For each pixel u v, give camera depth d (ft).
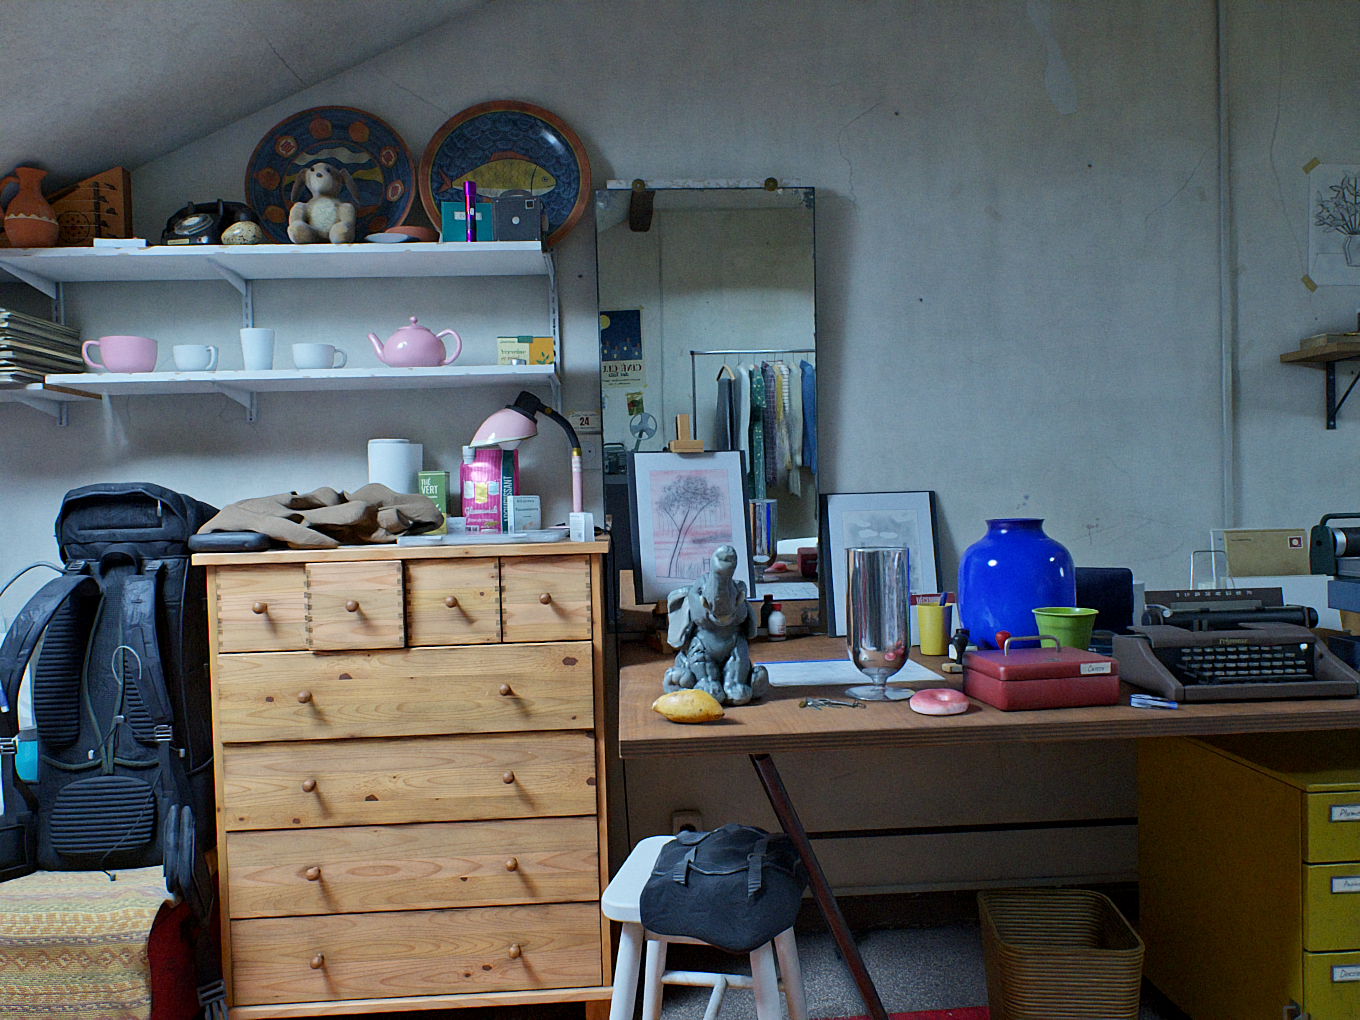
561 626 6.613
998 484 8.114
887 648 5.420
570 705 6.583
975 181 8.043
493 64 7.806
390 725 6.519
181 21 6.289
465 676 6.539
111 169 7.240
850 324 8.014
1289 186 8.191
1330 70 8.187
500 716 6.558
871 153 7.990
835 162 7.976
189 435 7.743
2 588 6.591
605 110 7.863
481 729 6.553
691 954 7.778
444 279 7.824
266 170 7.588
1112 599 7.205
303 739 6.492
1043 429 8.124
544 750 6.610
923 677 6.011
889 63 7.981
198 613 7.114
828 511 7.990
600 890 6.681
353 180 7.214
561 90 7.840
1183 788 6.239
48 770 6.606
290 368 7.774
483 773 6.590
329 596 6.445
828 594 7.868
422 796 6.572
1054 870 8.219
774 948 7.841
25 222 6.831
